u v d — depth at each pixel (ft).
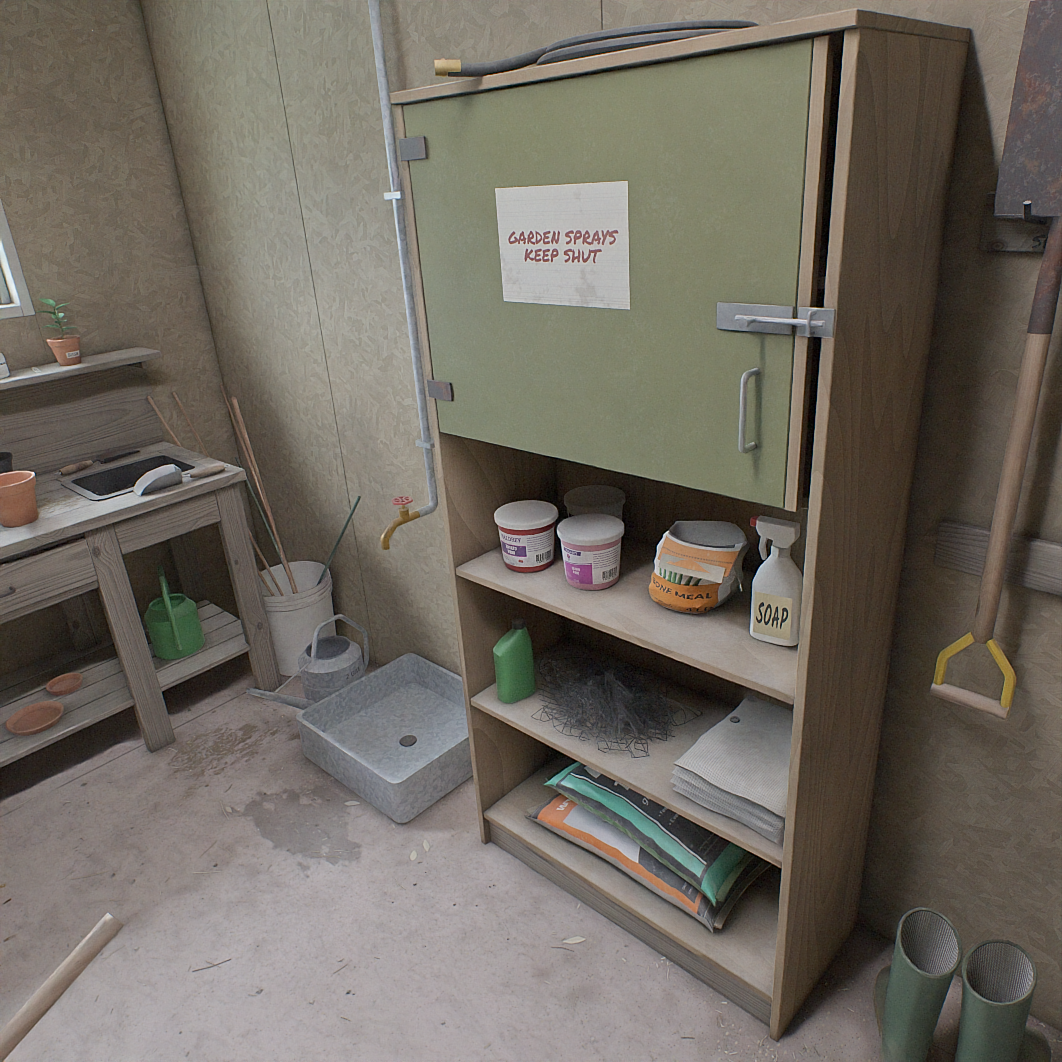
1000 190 4.173
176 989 6.575
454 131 5.047
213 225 9.898
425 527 8.999
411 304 7.709
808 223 3.776
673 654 5.281
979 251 4.507
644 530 6.778
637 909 6.498
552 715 6.618
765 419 4.262
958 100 4.287
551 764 8.149
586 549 5.916
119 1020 6.361
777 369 4.123
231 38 8.423
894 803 6.079
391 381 8.530
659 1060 5.794
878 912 6.523
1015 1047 4.889
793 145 3.705
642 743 6.317
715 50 3.773
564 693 6.710
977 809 5.638
